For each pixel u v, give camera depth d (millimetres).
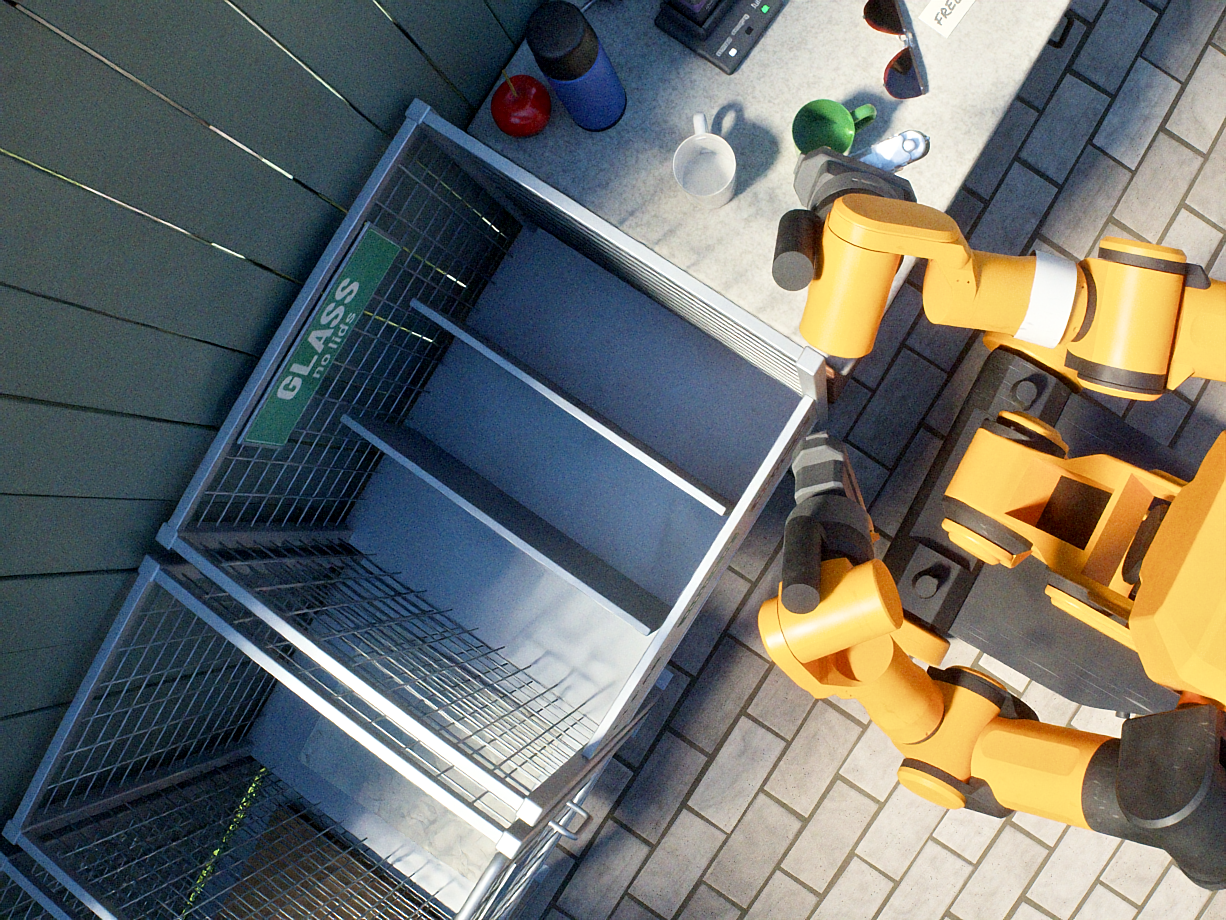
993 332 2181
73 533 1307
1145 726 1099
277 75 1188
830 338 1048
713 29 1585
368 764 2108
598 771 2049
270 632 2049
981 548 1722
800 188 1202
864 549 1179
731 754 2338
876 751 2304
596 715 1951
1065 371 2122
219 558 1506
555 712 2080
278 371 1464
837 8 1585
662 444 1963
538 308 2001
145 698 1706
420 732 1393
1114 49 2327
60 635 1386
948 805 1275
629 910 2343
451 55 1497
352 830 2111
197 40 1043
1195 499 1166
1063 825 2255
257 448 1619
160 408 1343
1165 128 2308
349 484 2004
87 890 1439
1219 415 2263
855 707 2316
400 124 1491
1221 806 1036
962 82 1560
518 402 1995
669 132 1602
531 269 2006
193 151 1139
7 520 1174
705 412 1958
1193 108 2302
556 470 1981
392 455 1705
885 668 1178
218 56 1084
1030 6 1555
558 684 1961
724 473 1949
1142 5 2325
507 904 2010
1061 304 1052
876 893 2289
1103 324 1063
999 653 2124
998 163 2341
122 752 1660
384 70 1381
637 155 1606
